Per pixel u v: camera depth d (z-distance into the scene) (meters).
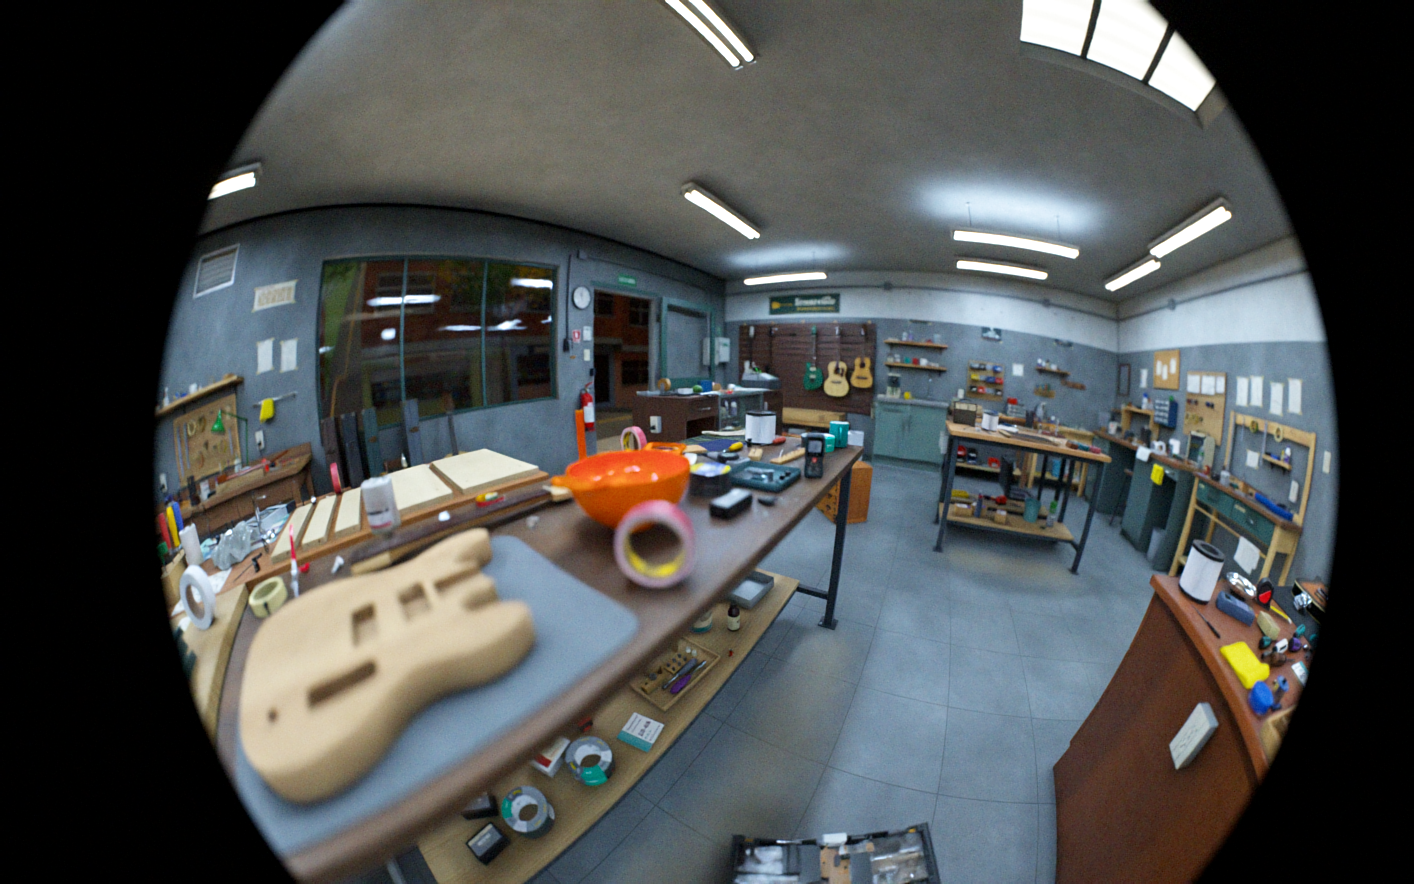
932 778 0.752
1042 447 1.728
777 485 0.826
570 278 3.056
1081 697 0.816
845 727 1.022
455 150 1.071
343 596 0.216
